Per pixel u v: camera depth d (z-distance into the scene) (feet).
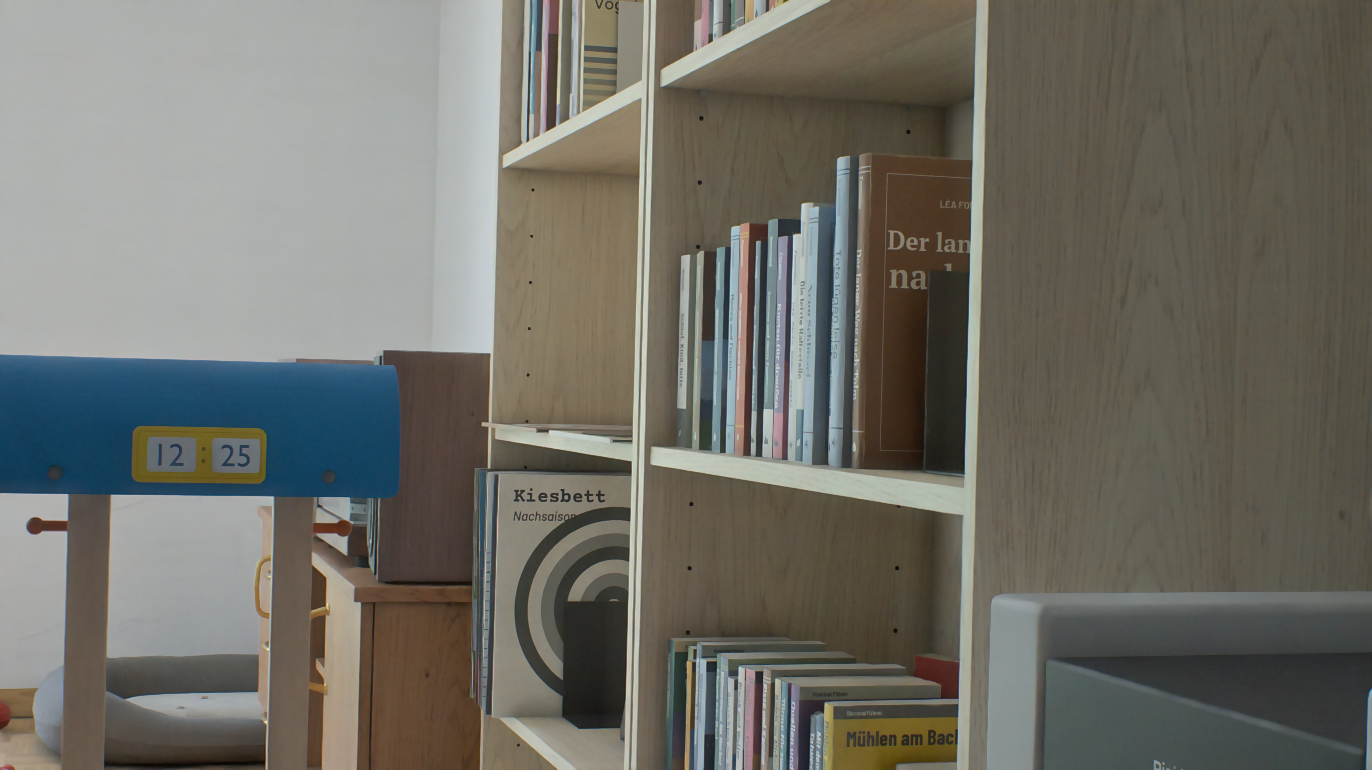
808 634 6.660
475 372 9.460
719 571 6.571
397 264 17.803
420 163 17.855
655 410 6.507
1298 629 3.323
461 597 9.372
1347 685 2.949
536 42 8.876
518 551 8.480
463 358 9.449
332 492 4.676
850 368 5.064
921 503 4.349
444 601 9.352
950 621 6.634
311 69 17.581
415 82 17.838
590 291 9.173
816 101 6.657
